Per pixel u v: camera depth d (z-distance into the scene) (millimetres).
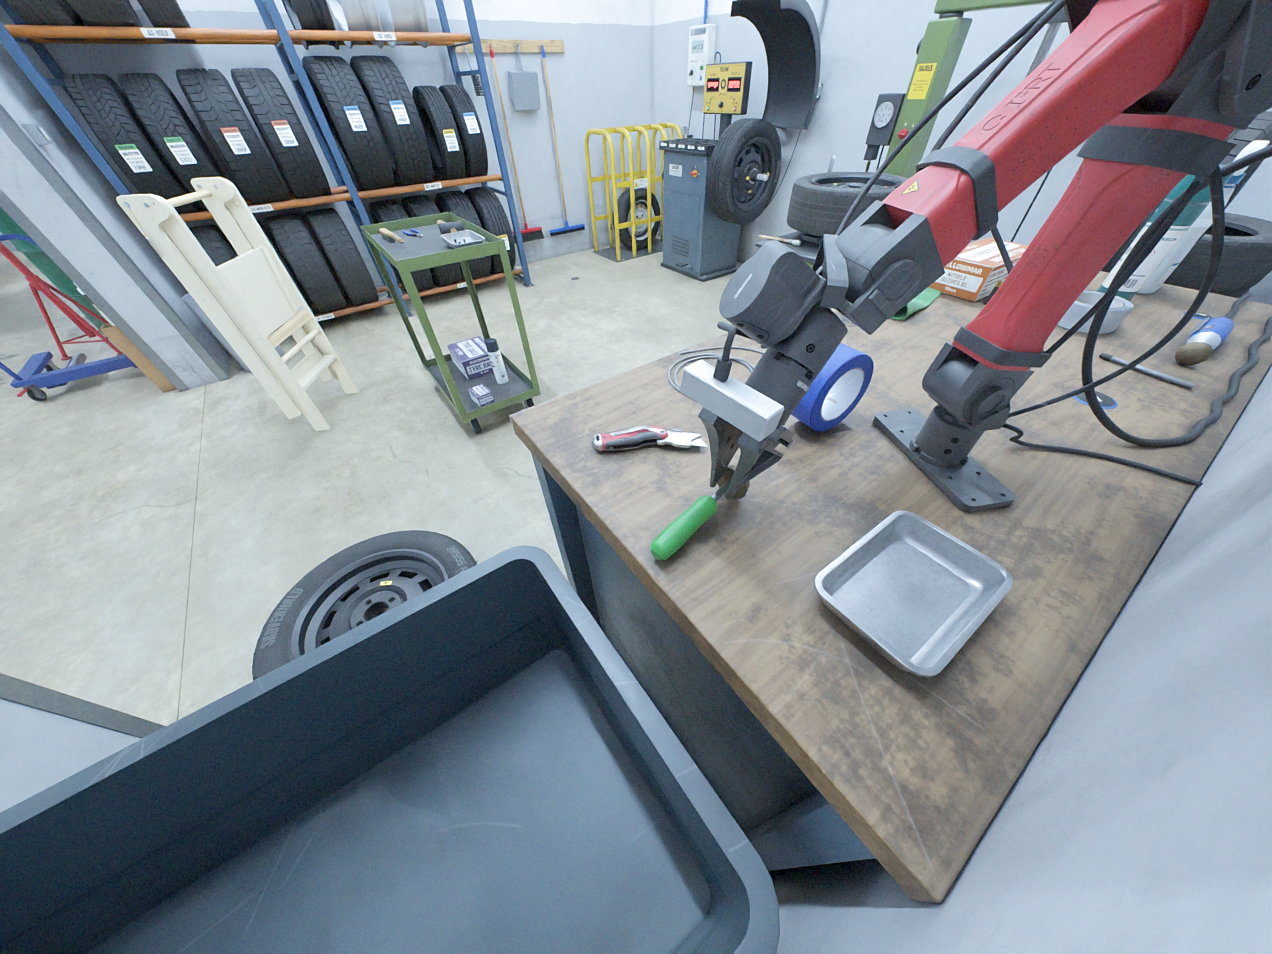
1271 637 213
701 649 409
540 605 677
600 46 3506
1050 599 404
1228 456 509
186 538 1674
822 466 551
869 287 330
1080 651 367
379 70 2500
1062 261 361
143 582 1526
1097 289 961
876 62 2525
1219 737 191
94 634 1382
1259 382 667
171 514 1773
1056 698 341
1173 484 510
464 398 2144
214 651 1329
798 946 397
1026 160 294
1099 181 333
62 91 2234
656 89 3898
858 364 538
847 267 345
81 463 2041
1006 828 271
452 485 1856
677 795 433
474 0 2931
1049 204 2207
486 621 623
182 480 1930
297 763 556
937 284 969
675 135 3953
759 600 412
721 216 3193
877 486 521
